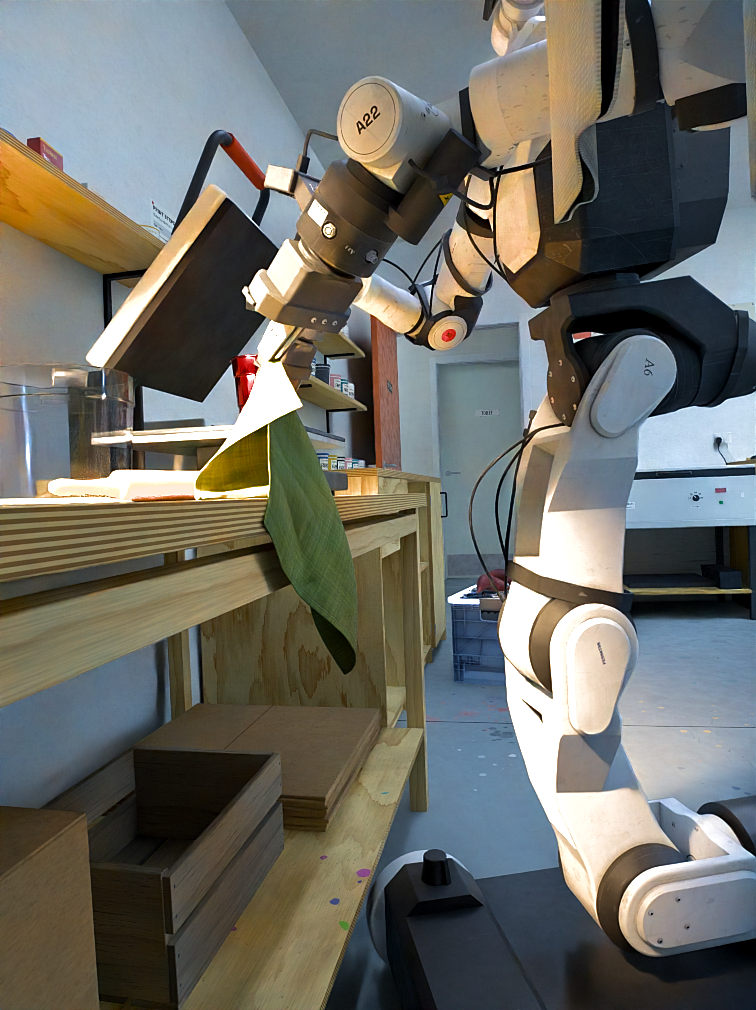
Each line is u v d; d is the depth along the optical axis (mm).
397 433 4851
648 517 3967
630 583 4138
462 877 1044
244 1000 784
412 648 1706
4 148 1050
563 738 795
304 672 2016
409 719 1711
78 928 615
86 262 1572
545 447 909
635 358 809
